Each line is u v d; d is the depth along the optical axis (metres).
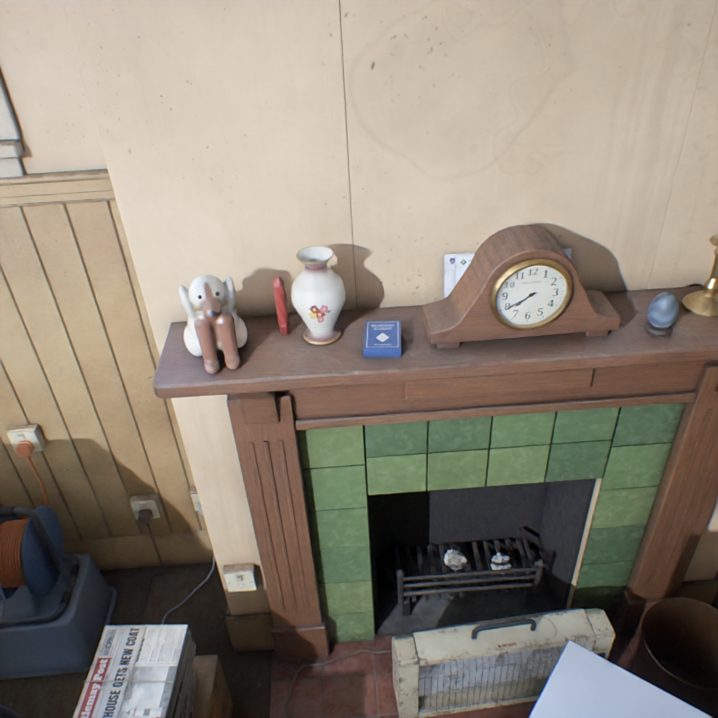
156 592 2.205
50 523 1.928
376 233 1.241
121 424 1.921
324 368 1.177
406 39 1.047
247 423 1.433
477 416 1.470
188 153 1.135
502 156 1.167
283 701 1.888
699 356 1.183
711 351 1.178
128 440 1.959
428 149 1.153
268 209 1.202
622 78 1.100
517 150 1.162
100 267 1.622
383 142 1.141
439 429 1.528
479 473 1.621
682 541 1.770
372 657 1.981
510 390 1.436
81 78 1.378
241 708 1.883
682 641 1.864
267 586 1.788
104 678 1.462
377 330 1.231
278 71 1.065
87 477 2.043
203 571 2.263
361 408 1.454
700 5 1.041
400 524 2.160
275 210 1.204
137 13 1.006
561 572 2.013
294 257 1.262
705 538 1.840
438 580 2.177
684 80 1.107
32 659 1.962
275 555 1.713
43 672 1.994
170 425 1.934
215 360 1.180
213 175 1.159
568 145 1.162
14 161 1.458
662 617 1.821
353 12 1.021
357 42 1.046
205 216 1.203
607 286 1.338
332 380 1.171
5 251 1.584
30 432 1.882
